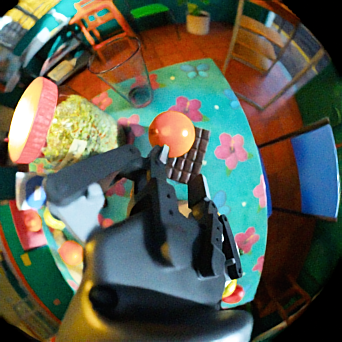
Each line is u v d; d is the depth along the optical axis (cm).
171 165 24.7
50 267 96.0
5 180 142.6
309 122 51.1
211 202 9.5
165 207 5.3
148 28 106.7
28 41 48.5
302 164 22.1
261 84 76.8
